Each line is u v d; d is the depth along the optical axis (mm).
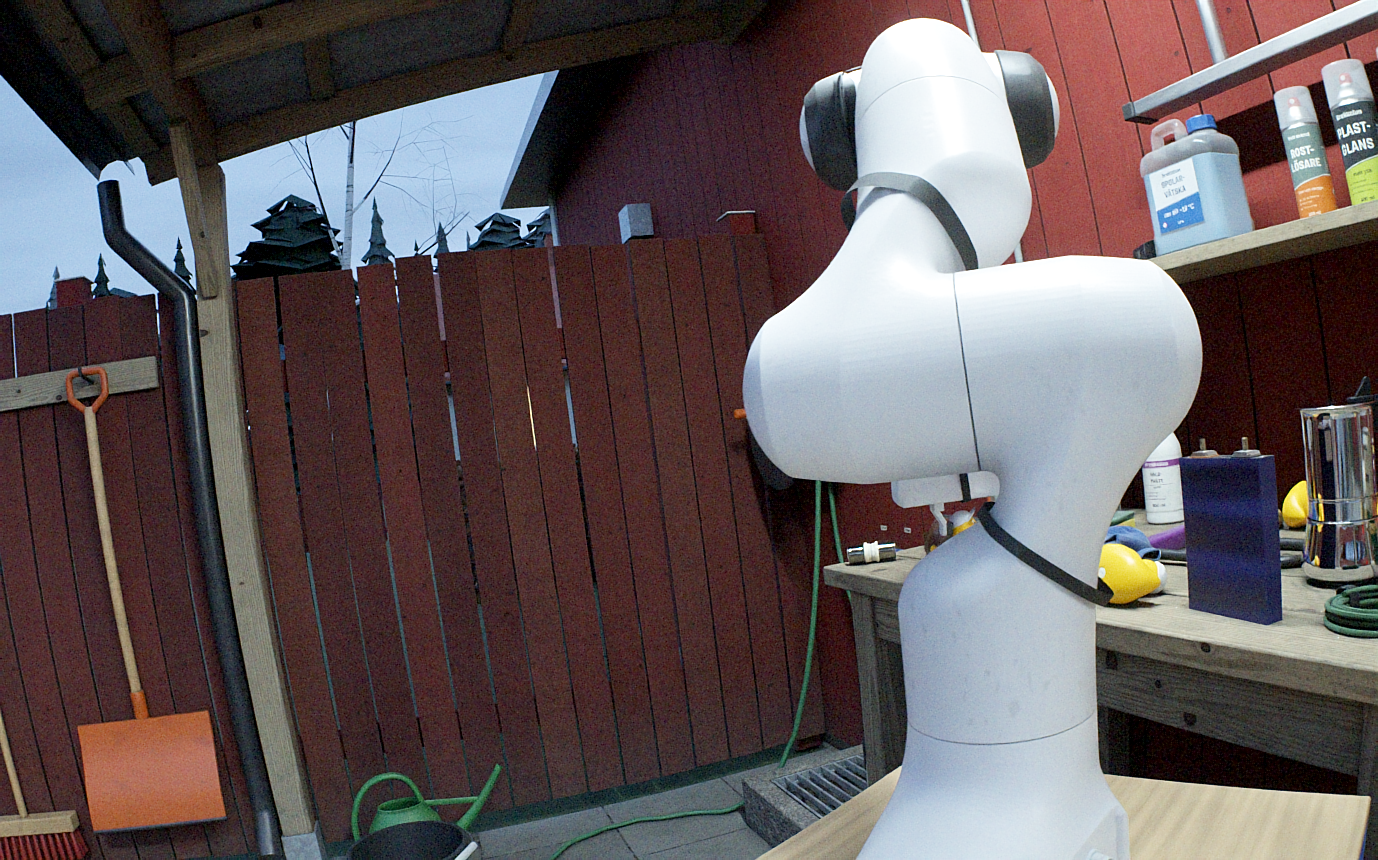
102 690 2162
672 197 3570
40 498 2124
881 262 453
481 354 2520
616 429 2637
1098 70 1355
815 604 2400
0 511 2082
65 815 2037
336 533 2386
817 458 458
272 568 2328
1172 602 795
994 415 409
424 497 2464
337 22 1805
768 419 458
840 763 2338
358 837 2186
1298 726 594
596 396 2619
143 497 2221
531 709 2537
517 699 2526
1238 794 530
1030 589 405
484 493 2514
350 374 2408
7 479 2092
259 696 2216
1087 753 417
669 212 3631
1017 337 398
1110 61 1323
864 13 2021
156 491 2233
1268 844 453
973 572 419
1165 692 747
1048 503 397
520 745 2524
